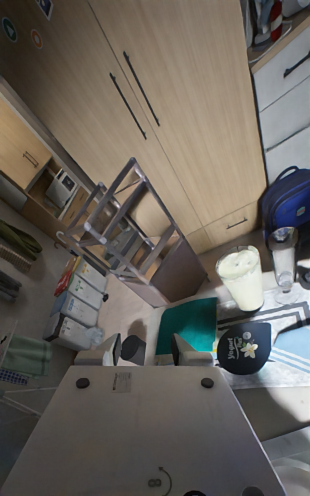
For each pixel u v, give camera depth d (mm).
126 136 831
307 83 670
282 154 906
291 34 559
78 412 64
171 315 528
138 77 640
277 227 958
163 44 559
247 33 726
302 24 536
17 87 660
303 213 878
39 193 2106
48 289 2158
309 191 788
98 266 2636
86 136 830
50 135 1837
